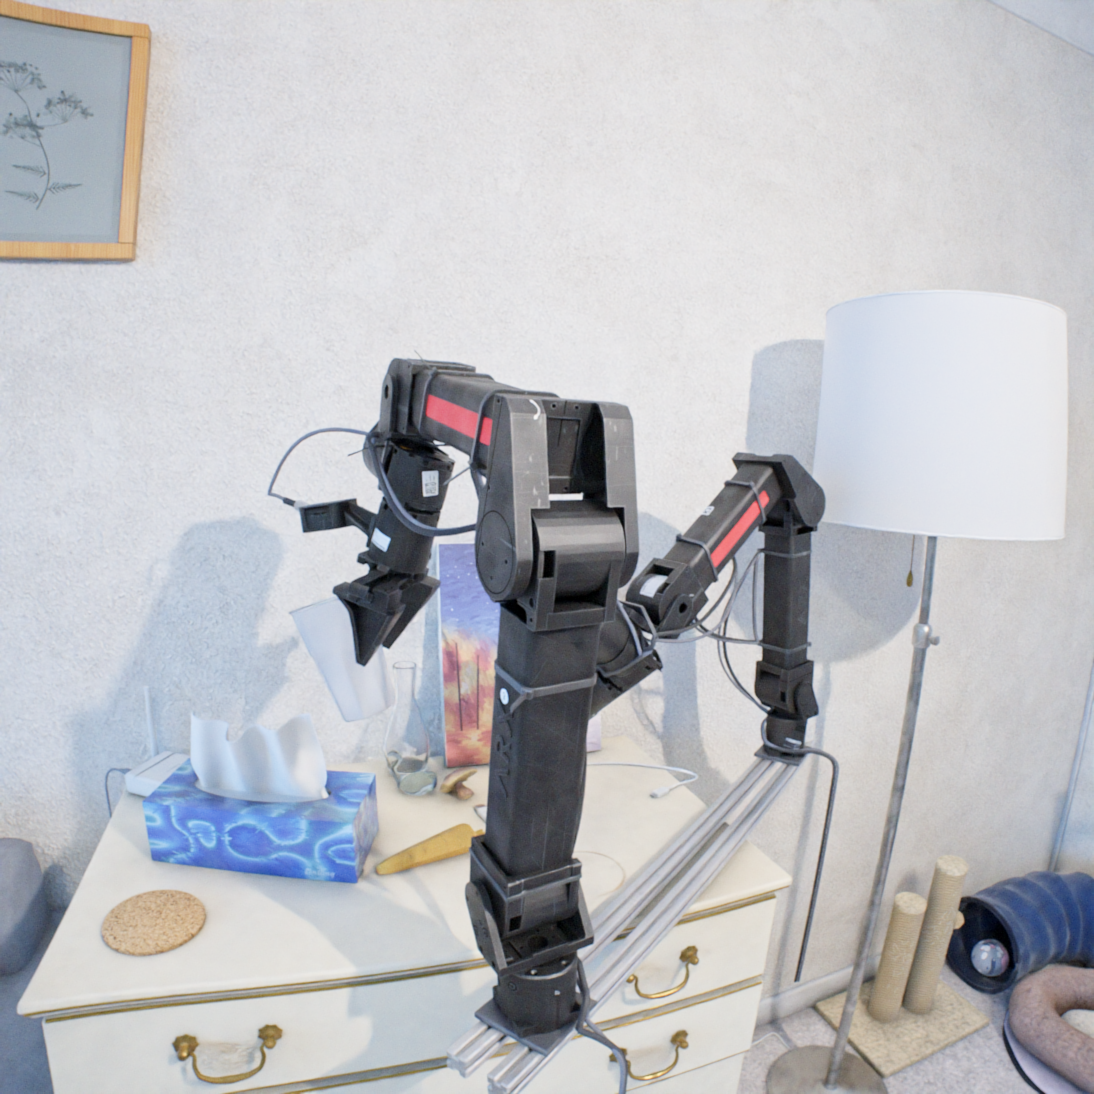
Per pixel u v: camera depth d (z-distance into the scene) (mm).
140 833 725
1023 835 1667
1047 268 1406
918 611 1368
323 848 678
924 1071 1215
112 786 883
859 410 925
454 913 649
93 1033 484
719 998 713
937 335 835
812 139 1138
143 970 512
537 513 403
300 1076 554
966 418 827
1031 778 1634
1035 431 821
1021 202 1352
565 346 1034
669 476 1122
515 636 429
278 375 900
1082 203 1434
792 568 914
